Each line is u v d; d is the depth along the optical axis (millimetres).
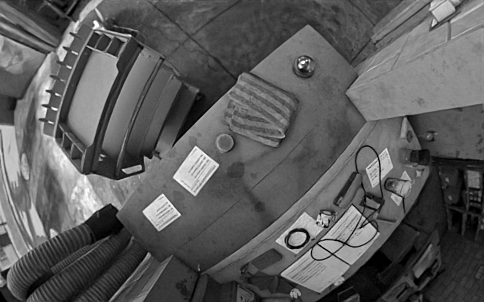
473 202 691
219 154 548
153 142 1150
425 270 559
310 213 541
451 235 1195
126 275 432
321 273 514
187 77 1530
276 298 516
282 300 501
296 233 535
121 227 651
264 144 550
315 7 1570
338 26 1562
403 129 525
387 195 543
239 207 542
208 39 1546
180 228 537
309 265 516
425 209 1478
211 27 1552
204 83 1528
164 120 1125
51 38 1240
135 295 313
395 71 294
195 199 542
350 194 488
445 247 1157
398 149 551
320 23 1561
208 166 546
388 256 898
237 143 550
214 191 544
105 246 464
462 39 81
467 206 804
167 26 1554
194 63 1536
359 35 1561
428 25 216
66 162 1488
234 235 538
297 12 1564
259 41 1546
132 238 805
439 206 1476
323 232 538
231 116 545
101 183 1485
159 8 1566
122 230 670
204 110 1519
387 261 1215
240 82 536
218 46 1543
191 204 541
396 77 303
